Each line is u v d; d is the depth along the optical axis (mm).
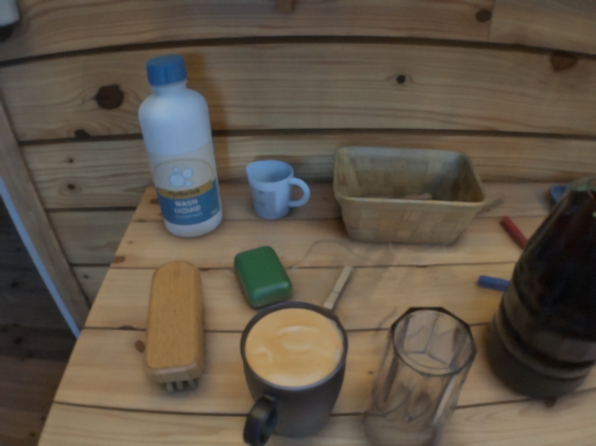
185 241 575
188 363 368
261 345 317
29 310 1380
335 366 301
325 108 612
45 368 1194
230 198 655
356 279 515
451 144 648
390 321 463
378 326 458
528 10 512
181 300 428
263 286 468
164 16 524
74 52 561
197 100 492
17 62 558
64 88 581
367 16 528
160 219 615
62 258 784
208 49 555
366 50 558
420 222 531
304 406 297
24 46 536
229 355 430
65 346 1266
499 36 538
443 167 611
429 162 609
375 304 483
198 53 558
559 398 372
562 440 336
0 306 1388
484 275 498
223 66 571
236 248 563
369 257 546
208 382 404
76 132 628
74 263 820
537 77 573
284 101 605
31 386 1139
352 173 625
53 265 796
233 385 402
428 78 581
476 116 617
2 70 556
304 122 626
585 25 518
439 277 515
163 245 569
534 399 376
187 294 434
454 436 353
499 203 638
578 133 629
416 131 643
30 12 506
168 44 559
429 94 597
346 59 566
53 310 1385
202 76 579
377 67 573
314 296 495
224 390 398
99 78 575
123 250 561
